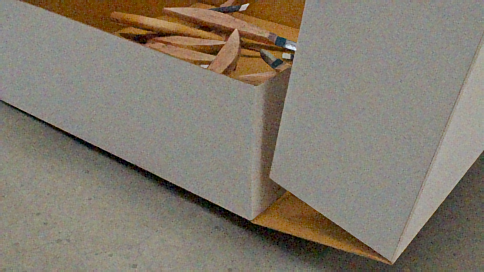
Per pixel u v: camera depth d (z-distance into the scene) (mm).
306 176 392
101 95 492
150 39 704
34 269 404
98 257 417
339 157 367
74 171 502
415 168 334
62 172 500
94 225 445
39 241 428
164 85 439
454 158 380
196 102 425
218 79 403
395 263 428
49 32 508
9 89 576
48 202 465
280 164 404
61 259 413
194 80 418
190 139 444
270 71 666
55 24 499
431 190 363
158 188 488
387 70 323
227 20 715
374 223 367
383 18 314
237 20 716
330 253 433
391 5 308
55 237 432
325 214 392
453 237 456
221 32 728
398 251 366
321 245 440
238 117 405
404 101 323
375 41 322
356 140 354
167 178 478
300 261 425
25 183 484
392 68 321
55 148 530
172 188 489
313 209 440
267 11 804
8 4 532
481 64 308
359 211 372
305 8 344
